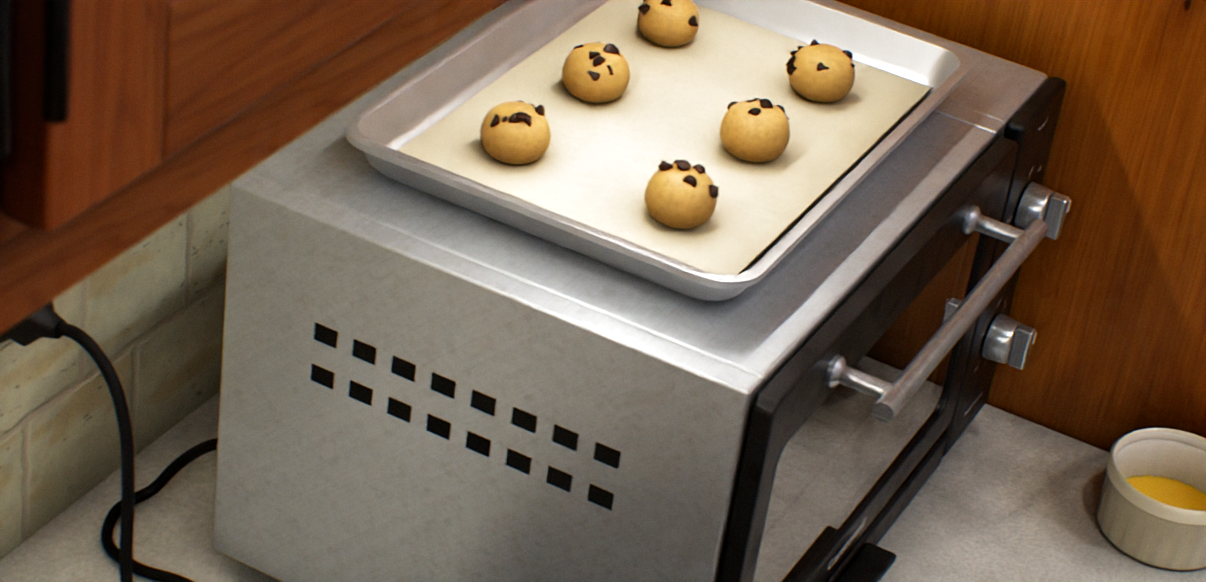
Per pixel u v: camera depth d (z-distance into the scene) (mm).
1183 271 1574
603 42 1471
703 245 1291
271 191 1291
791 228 1325
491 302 1244
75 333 1291
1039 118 1485
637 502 1255
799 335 1241
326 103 932
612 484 1258
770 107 1366
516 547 1308
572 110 1396
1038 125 1490
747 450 1212
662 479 1240
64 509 1463
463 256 1263
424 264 1255
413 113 1359
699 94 1431
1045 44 1553
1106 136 1560
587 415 1246
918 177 1392
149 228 851
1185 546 1540
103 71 755
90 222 816
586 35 1476
